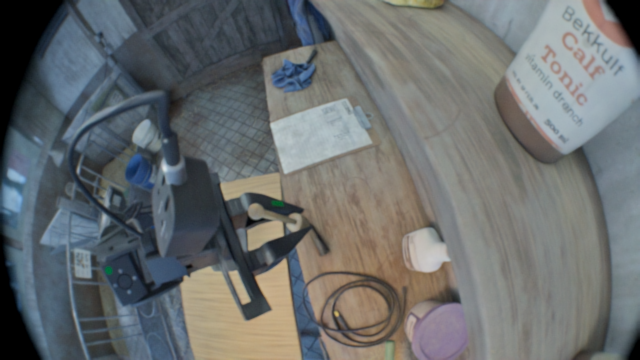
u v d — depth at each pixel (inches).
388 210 21.38
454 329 13.10
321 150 23.64
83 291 34.48
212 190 3.58
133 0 18.91
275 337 21.04
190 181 3.23
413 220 20.92
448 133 3.77
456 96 4.11
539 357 1.97
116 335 39.08
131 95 44.10
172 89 70.26
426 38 5.01
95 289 43.39
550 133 2.58
